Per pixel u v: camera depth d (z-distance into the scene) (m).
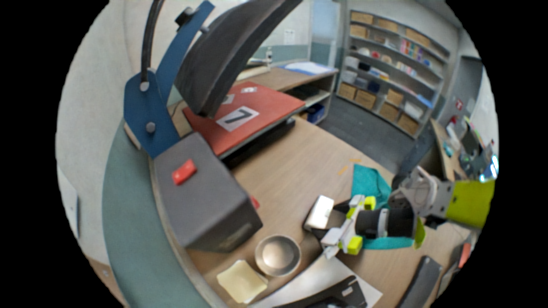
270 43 1.185
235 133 0.362
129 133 0.287
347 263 0.229
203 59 0.217
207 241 0.116
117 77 0.238
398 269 0.165
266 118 0.410
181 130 0.605
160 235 0.205
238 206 0.127
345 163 0.458
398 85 1.613
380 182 0.383
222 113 0.438
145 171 0.331
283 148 0.513
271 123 0.402
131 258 0.067
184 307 0.068
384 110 2.059
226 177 0.148
